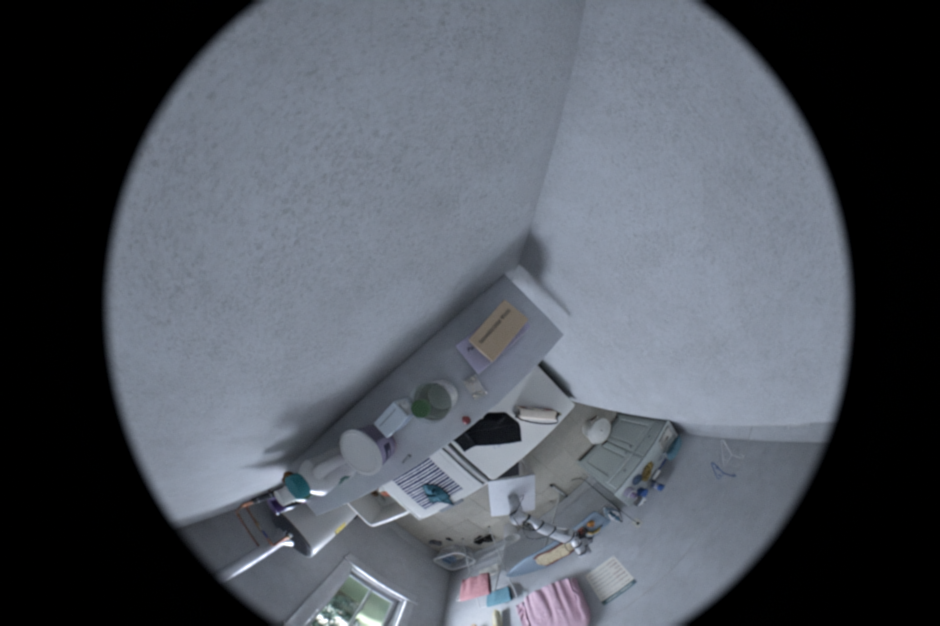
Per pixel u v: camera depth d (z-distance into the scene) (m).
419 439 0.477
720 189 0.066
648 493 0.681
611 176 0.214
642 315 0.337
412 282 0.300
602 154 0.197
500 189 0.270
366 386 0.469
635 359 0.433
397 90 0.071
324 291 0.172
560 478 1.597
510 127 0.171
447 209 0.231
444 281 0.378
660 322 0.295
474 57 0.068
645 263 0.264
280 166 0.056
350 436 0.363
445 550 1.114
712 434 0.488
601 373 0.655
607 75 0.078
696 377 0.234
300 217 0.098
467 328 0.581
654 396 0.417
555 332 0.575
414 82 0.072
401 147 0.121
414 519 1.383
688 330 0.229
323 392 0.302
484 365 0.447
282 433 0.236
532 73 0.101
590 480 1.479
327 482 0.261
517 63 0.084
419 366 0.547
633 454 1.047
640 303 0.326
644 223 0.219
